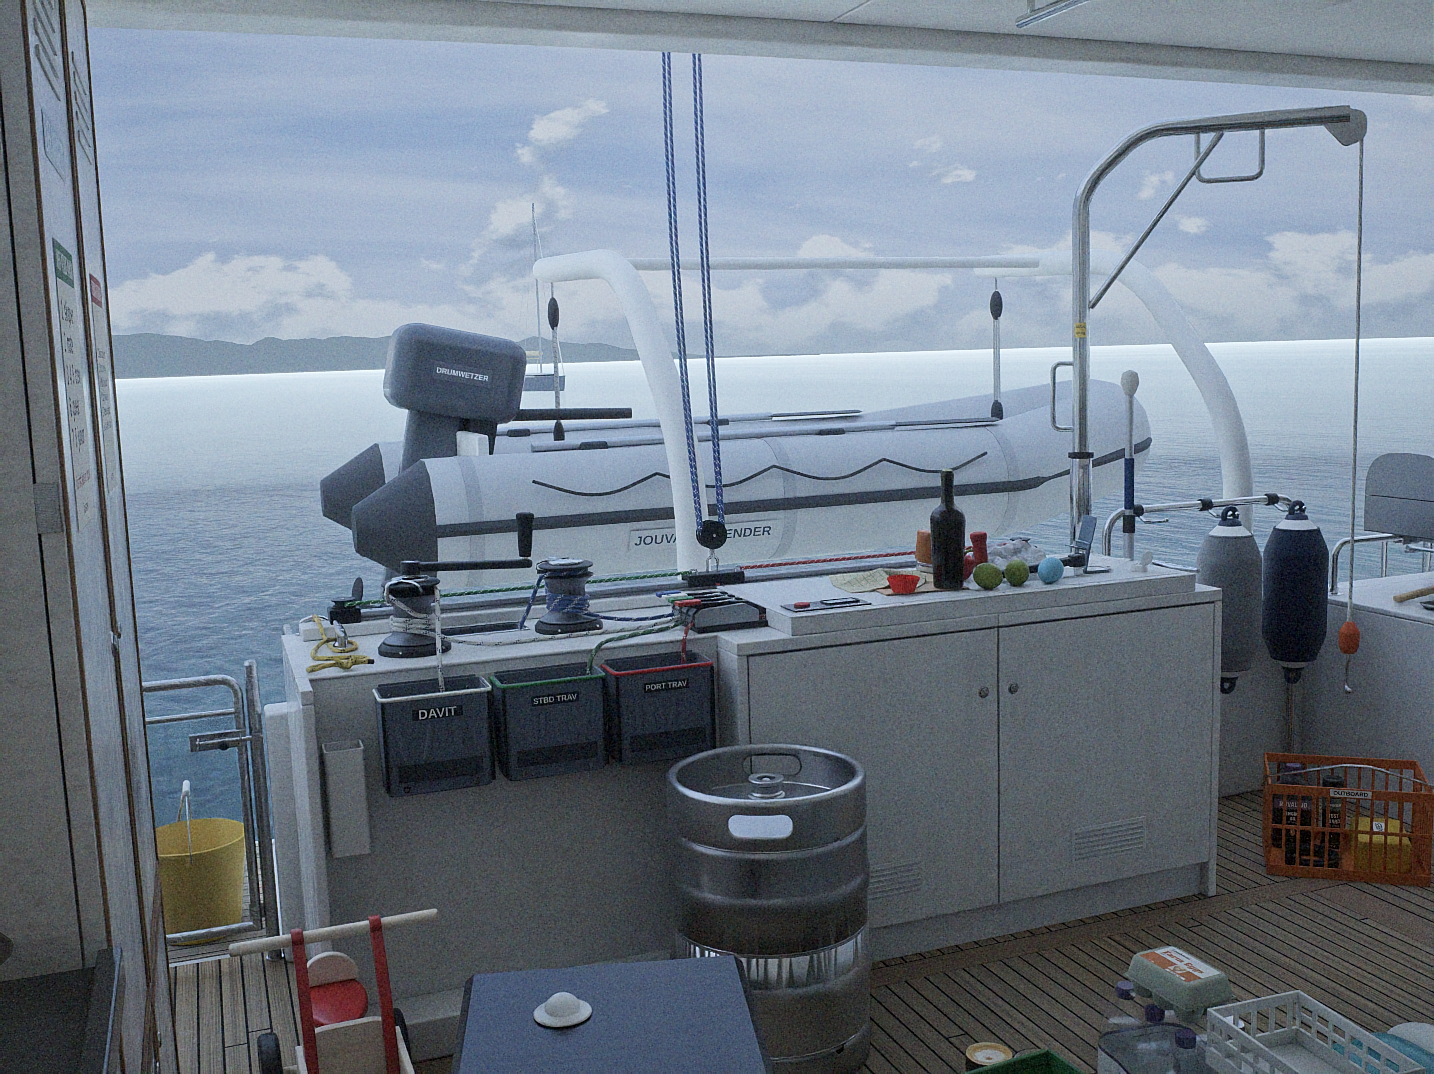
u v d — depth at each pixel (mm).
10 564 1076
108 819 1260
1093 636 3257
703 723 2928
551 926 2977
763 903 2548
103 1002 1033
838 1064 2638
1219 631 3393
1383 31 3160
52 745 1102
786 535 4505
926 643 3095
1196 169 3577
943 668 3118
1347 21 3053
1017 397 5837
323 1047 2300
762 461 4474
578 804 2968
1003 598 3159
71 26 1567
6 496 1070
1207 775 3431
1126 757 3333
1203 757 3420
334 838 2715
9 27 1036
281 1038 2893
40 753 1100
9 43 1037
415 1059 2776
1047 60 3192
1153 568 3442
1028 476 4792
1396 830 3647
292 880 3240
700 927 2613
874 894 3116
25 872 1105
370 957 2841
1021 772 3227
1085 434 3752
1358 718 4092
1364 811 4065
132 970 1374
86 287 1480
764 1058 1595
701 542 3443
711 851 2575
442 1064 2768
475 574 4184
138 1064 1339
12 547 1075
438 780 2736
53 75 1263
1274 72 3408
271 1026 2948
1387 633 3966
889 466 4610
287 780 3211
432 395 4634
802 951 2571
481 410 4705
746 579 3494
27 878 1106
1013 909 3301
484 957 2930
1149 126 3588
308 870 2851
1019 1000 2964
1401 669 3927
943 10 2874
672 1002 1737
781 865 2542
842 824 2589
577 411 4870
